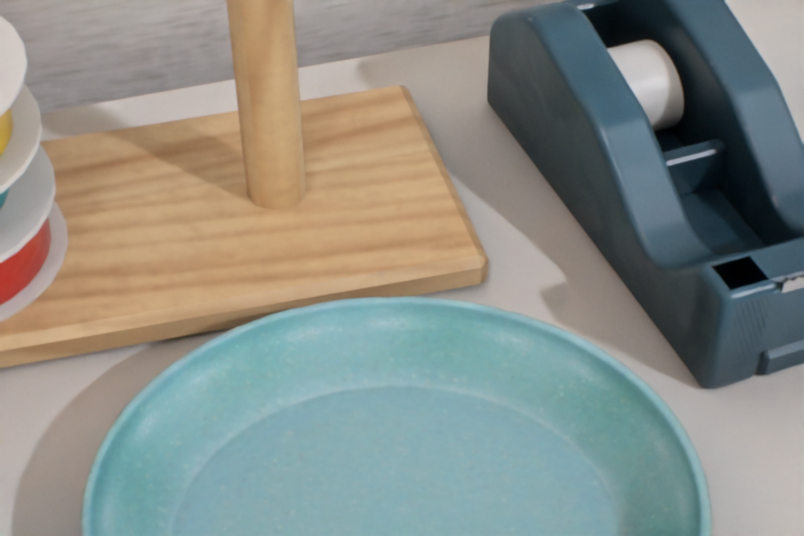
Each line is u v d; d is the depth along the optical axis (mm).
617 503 455
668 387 490
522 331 477
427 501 457
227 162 536
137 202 523
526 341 477
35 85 598
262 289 498
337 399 481
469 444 470
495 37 545
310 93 580
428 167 534
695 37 517
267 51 470
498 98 561
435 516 454
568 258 526
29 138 469
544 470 464
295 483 461
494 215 539
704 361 479
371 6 613
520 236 532
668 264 486
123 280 500
